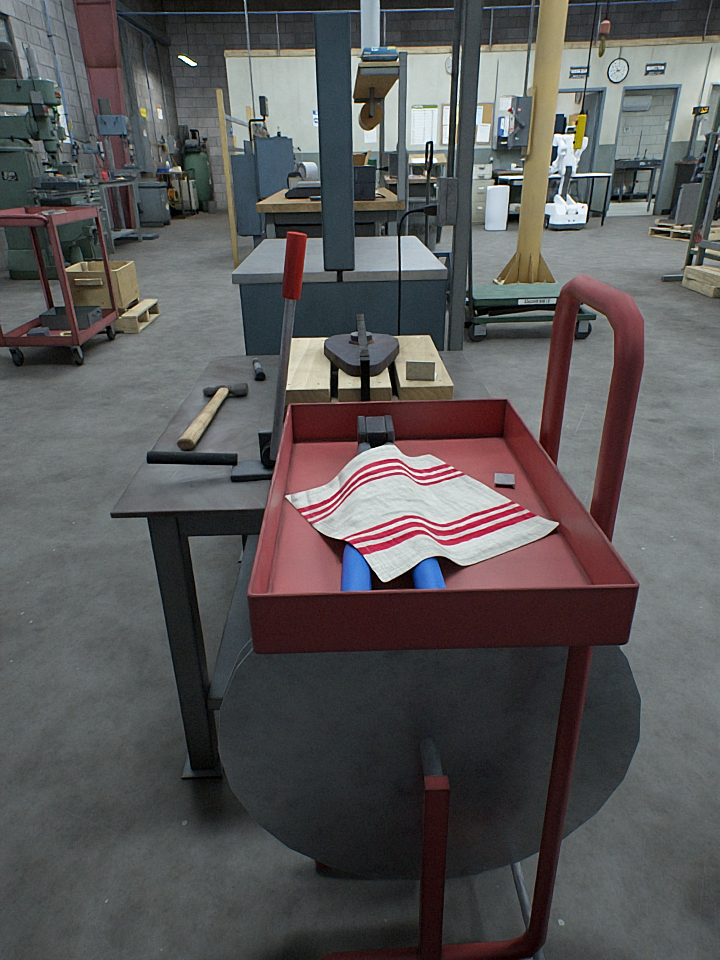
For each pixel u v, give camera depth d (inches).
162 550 42.86
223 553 80.55
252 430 51.51
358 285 74.05
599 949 40.17
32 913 42.75
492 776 35.41
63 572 77.56
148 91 533.37
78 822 48.30
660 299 214.66
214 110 620.63
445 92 456.54
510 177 418.85
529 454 31.54
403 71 128.10
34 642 66.35
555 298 165.04
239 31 594.80
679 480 96.30
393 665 31.93
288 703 32.86
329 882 43.89
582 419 119.29
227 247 371.34
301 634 20.65
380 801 36.09
